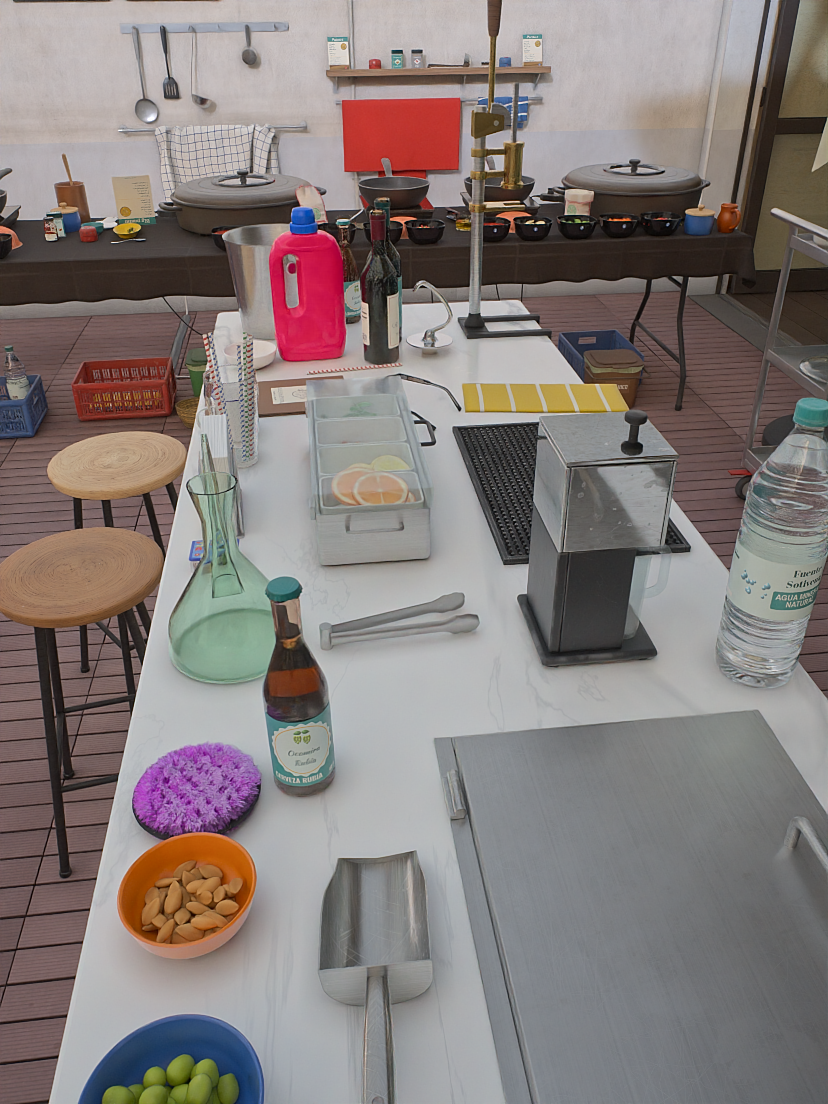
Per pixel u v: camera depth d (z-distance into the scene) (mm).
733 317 5099
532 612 1082
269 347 1874
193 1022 626
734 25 4736
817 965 686
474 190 1884
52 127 4707
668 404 4029
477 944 719
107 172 4850
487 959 708
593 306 5300
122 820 834
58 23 4472
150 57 4594
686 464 3516
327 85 4756
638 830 798
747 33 4764
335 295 1817
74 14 4460
